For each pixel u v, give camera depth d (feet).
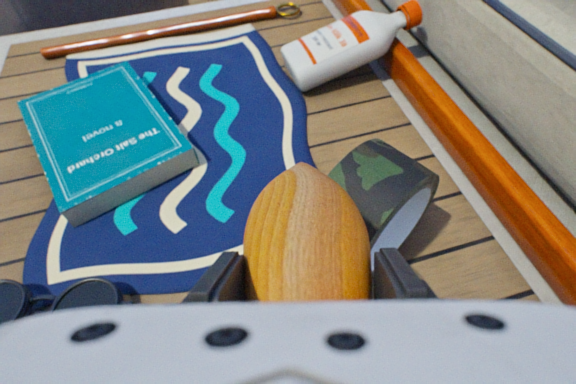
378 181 0.799
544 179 1.193
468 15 1.290
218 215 1.159
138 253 1.086
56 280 1.044
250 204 1.180
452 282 0.993
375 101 1.469
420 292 0.300
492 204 1.125
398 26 1.471
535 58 1.071
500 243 1.077
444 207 1.143
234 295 0.376
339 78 1.572
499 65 1.206
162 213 1.174
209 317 0.176
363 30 1.416
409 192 0.779
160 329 0.166
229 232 1.118
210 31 1.861
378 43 1.413
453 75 1.491
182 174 1.272
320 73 1.425
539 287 0.991
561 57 0.996
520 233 1.038
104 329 0.166
